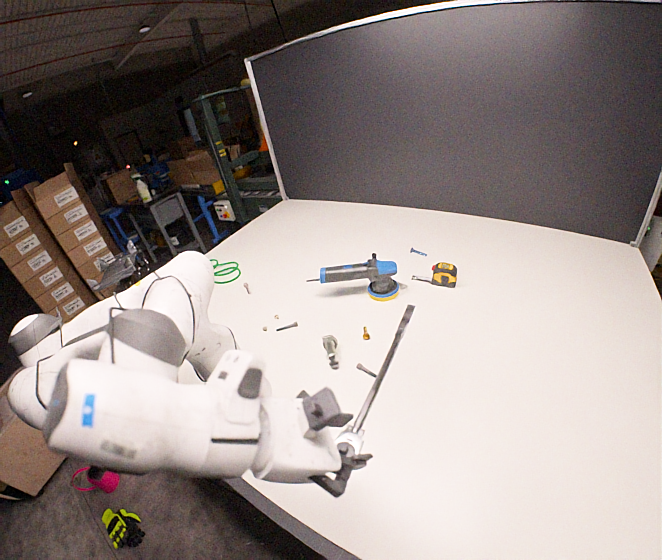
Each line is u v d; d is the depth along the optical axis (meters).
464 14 0.716
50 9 3.426
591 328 0.629
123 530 0.939
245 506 1.068
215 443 0.209
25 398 0.274
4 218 1.260
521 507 0.383
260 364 0.262
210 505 1.079
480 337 0.705
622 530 0.286
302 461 0.266
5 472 0.913
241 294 1.057
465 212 1.225
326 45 1.035
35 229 1.451
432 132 1.078
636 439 0.389
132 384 0.186
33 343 0.371
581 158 0.804
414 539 0.390
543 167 0.911
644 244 0.965
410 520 0.418
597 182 0.814
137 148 9.193
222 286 1.127
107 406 0.162
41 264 1.519
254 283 1.098
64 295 1.703
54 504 1.049
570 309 0.698
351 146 1.322
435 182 1.216
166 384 0.212
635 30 0.461
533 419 0.503
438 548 0.369
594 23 0.519
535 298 0.763
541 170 0.923
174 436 0.190
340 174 1.463
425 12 0.773
